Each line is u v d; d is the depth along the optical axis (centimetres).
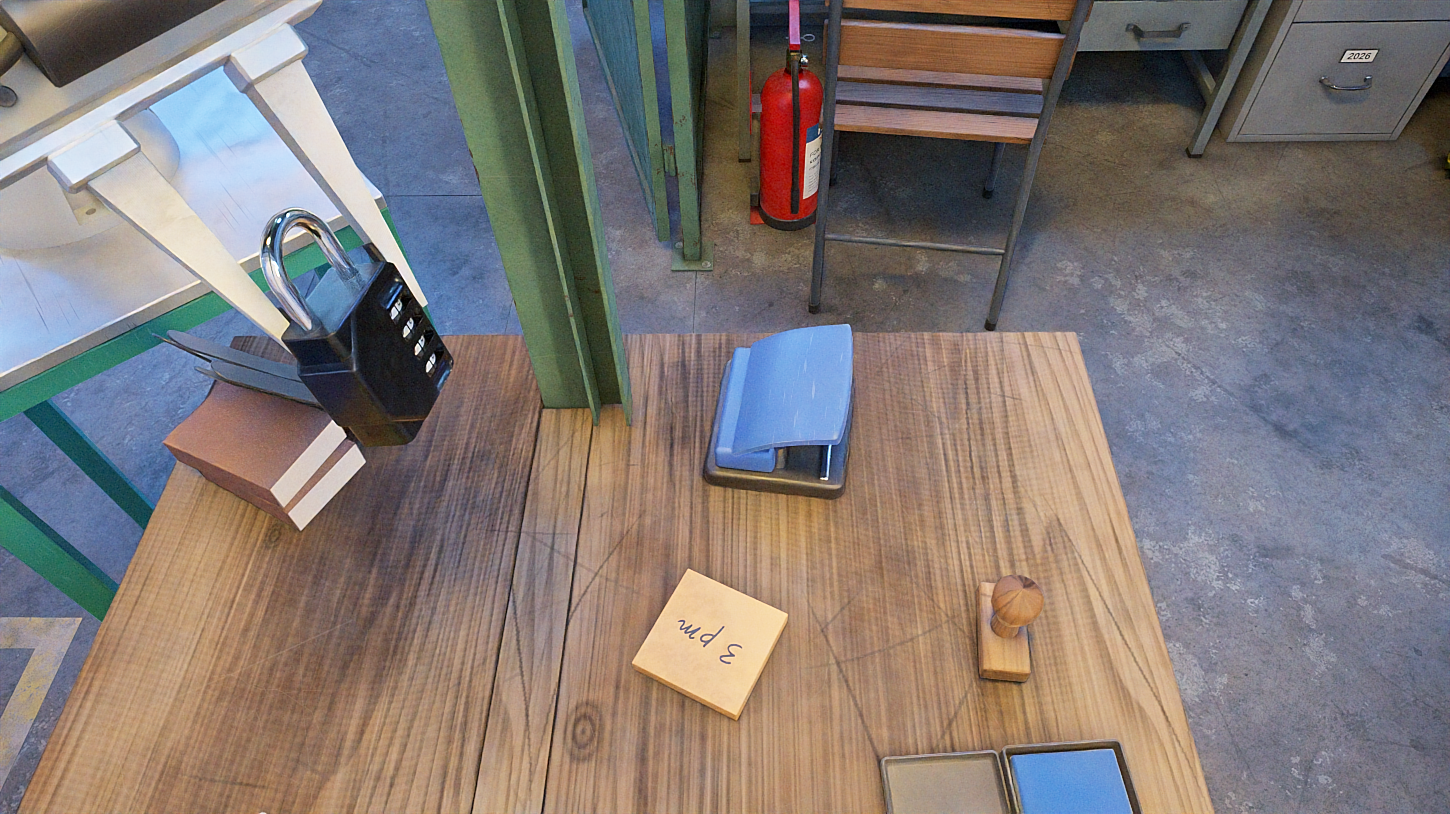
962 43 162.6
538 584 64.6
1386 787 147.9
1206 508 179.9
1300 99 238.4
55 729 59.1
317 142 35.0
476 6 47.6
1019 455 70.4
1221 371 200.7
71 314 79.6
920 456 70.5
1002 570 64.5
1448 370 199.5
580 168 52.9
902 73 192.6
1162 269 220.1
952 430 71.9
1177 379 199.6
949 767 56.2
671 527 67.2
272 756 57.8
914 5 156.8
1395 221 228.6
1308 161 243.4
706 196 240.1
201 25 30.8
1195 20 218.5
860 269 222.4
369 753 57.8
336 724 58.9
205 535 67.6
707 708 59.0
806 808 55.2
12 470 191.7
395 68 279.5
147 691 60.5
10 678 164.1
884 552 65.6
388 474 70.6
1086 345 206.1
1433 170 240.0
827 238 199.9
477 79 51.0
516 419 73.5
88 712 59.8
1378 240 224.6
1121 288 216.6
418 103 268.2
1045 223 230.9
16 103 28.1
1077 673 59.9
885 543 66.0
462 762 57.3
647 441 71.9
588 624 62.7
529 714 59.0
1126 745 57.0
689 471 70.1
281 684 60.6
